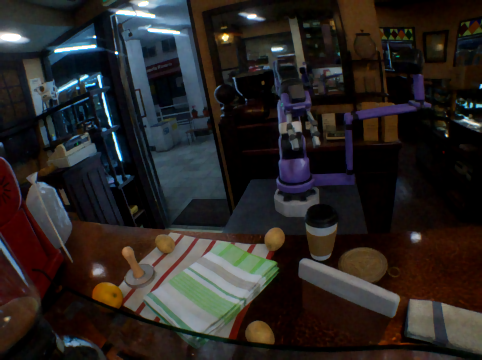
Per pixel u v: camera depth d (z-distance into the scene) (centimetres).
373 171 132.1
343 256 47.0
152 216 248.8
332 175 78.3
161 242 58.1
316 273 32.3
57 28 166.3
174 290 46.6
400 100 387.9
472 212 159.8
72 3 159.0
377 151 125.5
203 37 159.8
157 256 59.7
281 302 41.5
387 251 45.8
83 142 183.2
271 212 82.1
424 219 189.8
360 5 119.2
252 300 43.2
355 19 124.9
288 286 44.7
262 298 43.3
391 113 59.7
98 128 190.8
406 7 338.4
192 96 603.2
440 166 209.3
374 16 119.4
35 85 209.0
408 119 383.2
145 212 244.6
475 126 149.5
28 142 209.9
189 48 550.6
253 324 33.5
